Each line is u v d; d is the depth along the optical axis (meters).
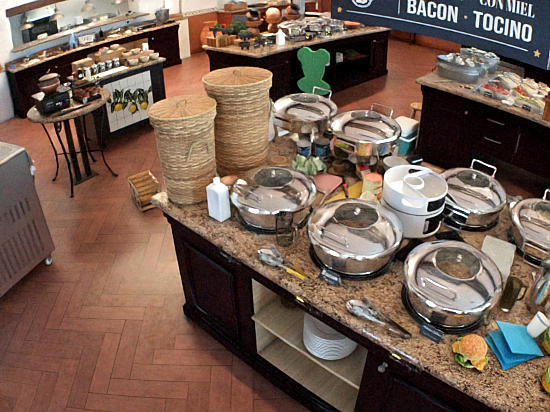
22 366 2.393
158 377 2.420
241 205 2.009
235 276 2.183
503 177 4.379
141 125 5.361
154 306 2.922
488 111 3.859
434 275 1.504
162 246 3.487
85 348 2.576
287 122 2.603
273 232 2.054
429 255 1.593
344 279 1.776
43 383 2.303
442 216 2.135
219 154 2.432
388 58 8.740
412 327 1.542
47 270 3.219
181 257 2.545
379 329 1.545
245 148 2.359
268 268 1.849
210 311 2.589
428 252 1.612
